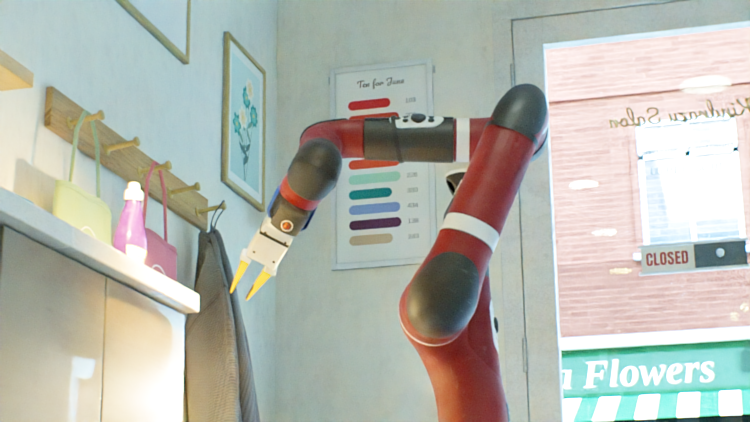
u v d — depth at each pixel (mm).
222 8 4111
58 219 1865
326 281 4335
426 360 2736
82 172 3126
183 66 3772
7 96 2825
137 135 3437
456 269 2540
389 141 2826
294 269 4372
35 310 1835
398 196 4336
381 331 4249
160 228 3528
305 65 4548
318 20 4579
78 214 2925
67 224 1889
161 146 3578
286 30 4598
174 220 3621
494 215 2582
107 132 3228
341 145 2834
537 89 2696
